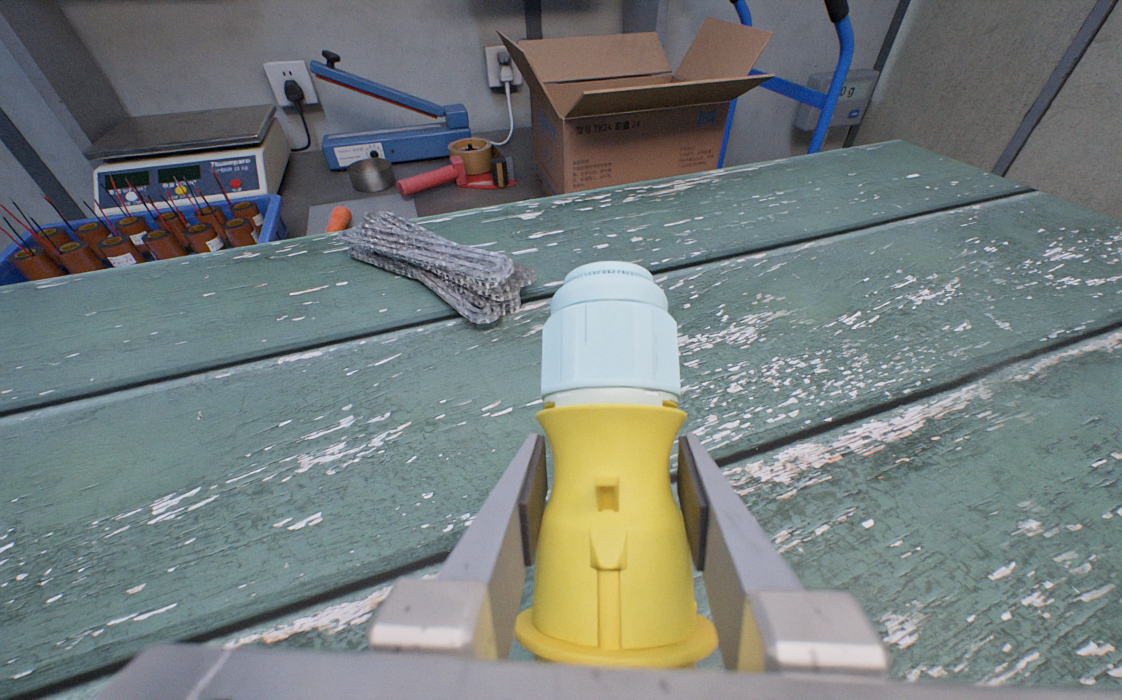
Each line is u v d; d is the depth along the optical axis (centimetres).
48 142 99.9
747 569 7.9
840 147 166.9
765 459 31.3
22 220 107.4
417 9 104.4
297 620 24.3
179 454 32.3
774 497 29.2
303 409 35.2
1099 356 38.3
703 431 33.2
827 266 49.0
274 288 47.3
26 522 28.6
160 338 41.6
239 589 25.5
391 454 32.0
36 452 32.5
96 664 23.0
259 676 5.6
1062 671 22.3
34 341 41.5
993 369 37.4
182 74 99.4
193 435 33.5
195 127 90.4
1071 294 44.8
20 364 39.3
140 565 26.6
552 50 89.8
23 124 96.9
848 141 165.8
